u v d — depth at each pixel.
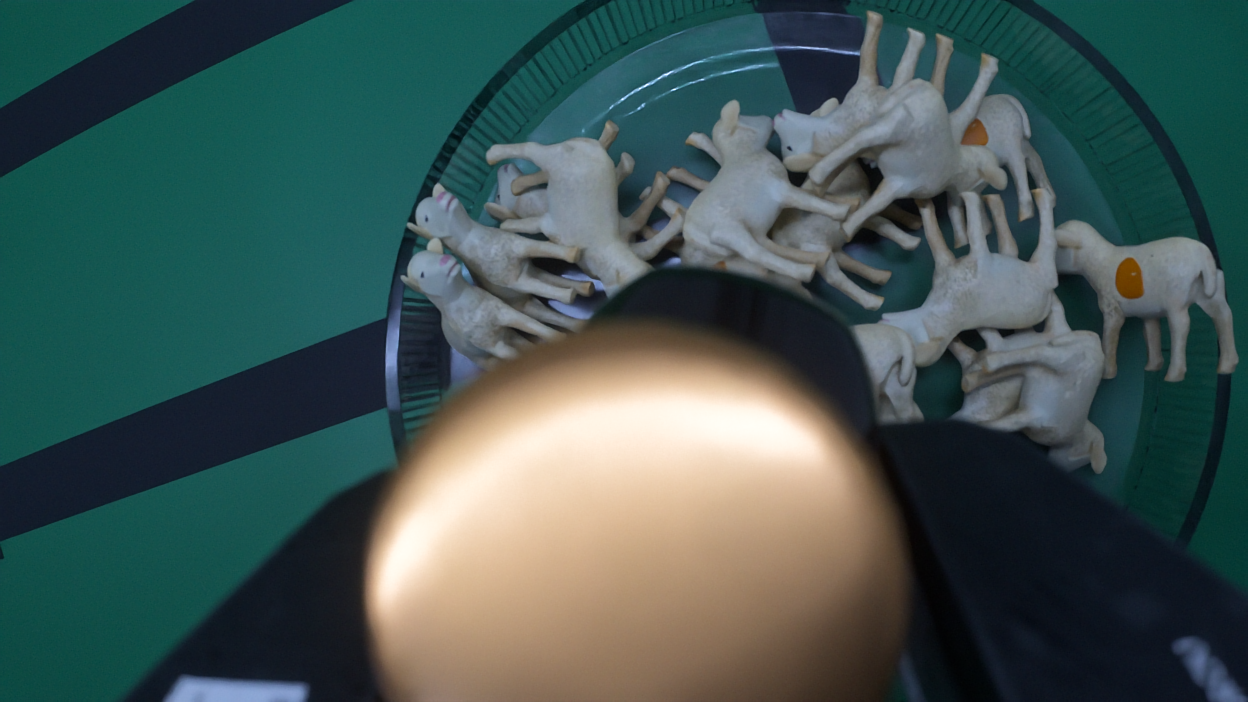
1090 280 0.248
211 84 0.316
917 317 0.243
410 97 0.305
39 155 0.327
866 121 0.239
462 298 0.250
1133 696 0.052
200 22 0.317
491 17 0.301
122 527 0.322
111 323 0.322
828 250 0.254
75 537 0.325
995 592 0.063
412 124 0.305
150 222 0.319
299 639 0.069
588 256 0.248
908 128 0.213
